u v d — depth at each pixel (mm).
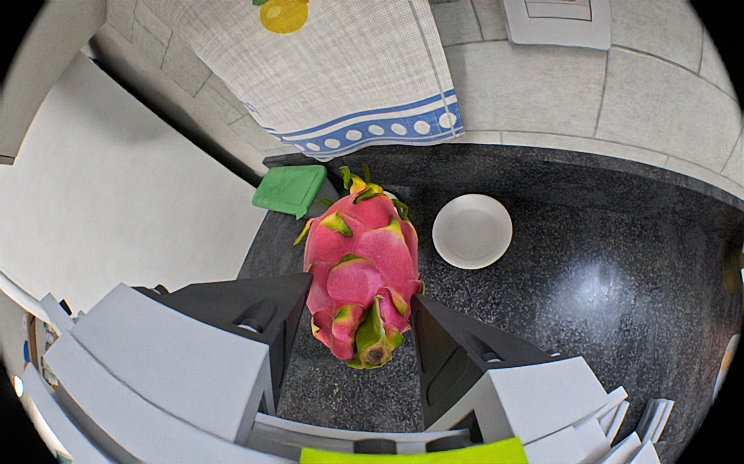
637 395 80
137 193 376
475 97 184
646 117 86
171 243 462
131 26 158
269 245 482
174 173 447
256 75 131
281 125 174
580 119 140
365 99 141
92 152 259
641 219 155
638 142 110
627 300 139
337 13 86
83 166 245
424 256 298
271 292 69
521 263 230
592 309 163
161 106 440
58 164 182
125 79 333
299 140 186
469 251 265
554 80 126
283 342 58
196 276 525
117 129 302
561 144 176
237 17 93
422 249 304
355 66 118
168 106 429
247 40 108
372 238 113
